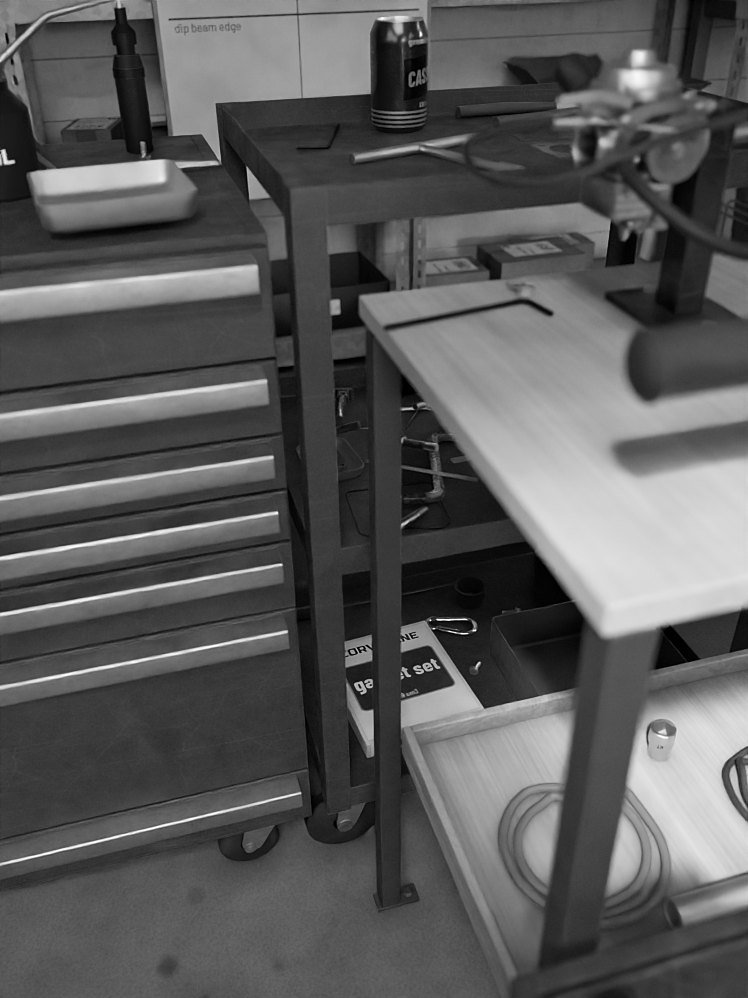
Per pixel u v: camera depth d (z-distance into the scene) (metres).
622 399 0.579
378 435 0.792
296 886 1.186
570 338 0.663
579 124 0.564
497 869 0.868
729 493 0.483
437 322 0.693
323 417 0.836
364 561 0.939
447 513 1.025
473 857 0.879
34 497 0.777
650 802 0.931
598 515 0.467
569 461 0.514
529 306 0.719
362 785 1.117
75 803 1.008
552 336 0.667
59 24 2.251
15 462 0.786
